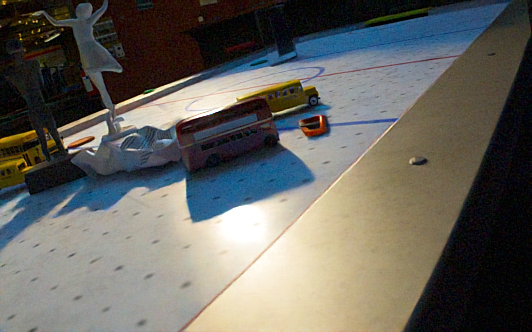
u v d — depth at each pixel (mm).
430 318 162
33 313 273
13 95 11616
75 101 3082
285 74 1042
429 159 281
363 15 4164
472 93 395
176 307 240
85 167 584
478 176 241
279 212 322
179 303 243
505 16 875
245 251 280
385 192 254
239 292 199
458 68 511
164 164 549
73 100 3069
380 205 241
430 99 415
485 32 728
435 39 951
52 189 596
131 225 379
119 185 515
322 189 340
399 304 161
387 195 250
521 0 1137
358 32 1660
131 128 856
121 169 566
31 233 435
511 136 351
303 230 239
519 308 408
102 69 794
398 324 151
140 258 312
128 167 531
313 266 202
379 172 284
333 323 162
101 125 1124
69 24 785
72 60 16461
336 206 255
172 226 352
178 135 461
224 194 389
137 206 423
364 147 404
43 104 599
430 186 245
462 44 799
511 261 346
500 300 302
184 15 6709
